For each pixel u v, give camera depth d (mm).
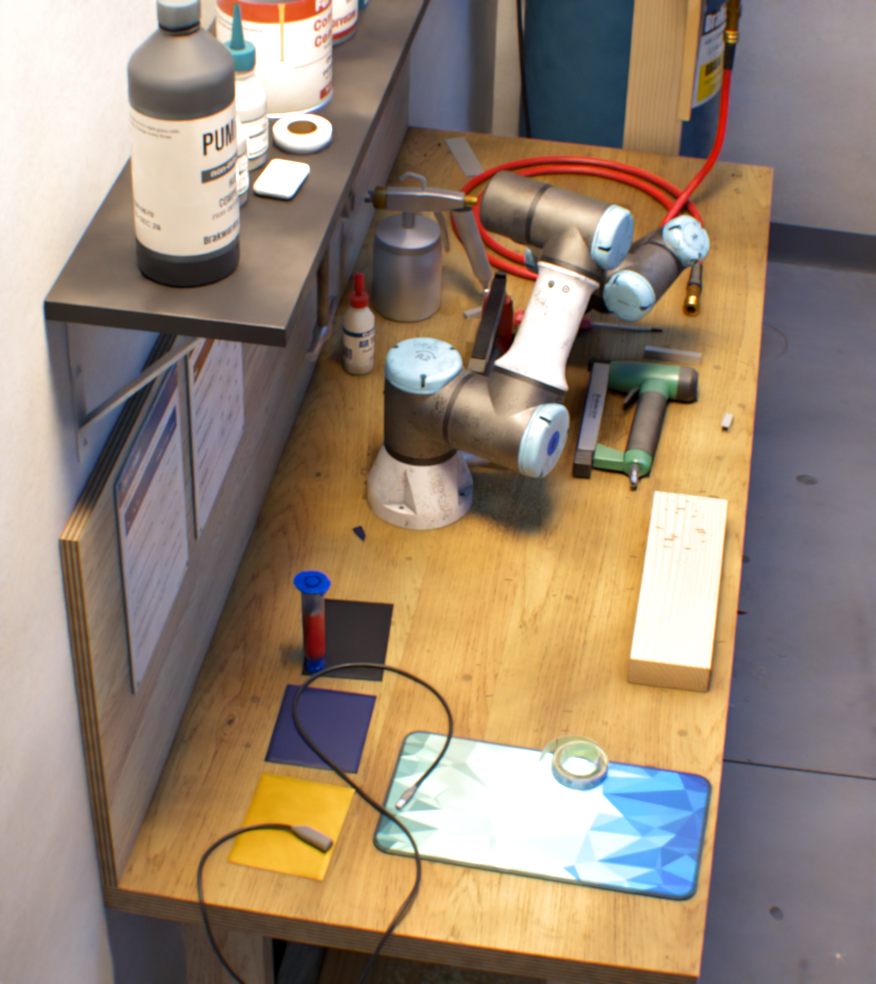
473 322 2714
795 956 3111
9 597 1651
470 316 2851
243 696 2261
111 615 1897
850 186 4548
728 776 3417
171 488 2049
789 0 4307
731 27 2828
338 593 2400
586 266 2363
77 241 1712
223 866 2065
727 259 2997
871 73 4373
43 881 1836
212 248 1642
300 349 2641
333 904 2030
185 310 1632
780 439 4161
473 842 2096
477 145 3243
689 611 2332
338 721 2233
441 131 3276
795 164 4541
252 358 2364
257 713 2240
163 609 2077
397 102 3149
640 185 3139
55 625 1789
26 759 1746
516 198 2393
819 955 3113
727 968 3092
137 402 1923
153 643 2052
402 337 2815
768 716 3532
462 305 2881
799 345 4429
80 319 1645
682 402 2714
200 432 2142
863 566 3853
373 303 2863
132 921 2191
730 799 3376
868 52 4345
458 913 2025
